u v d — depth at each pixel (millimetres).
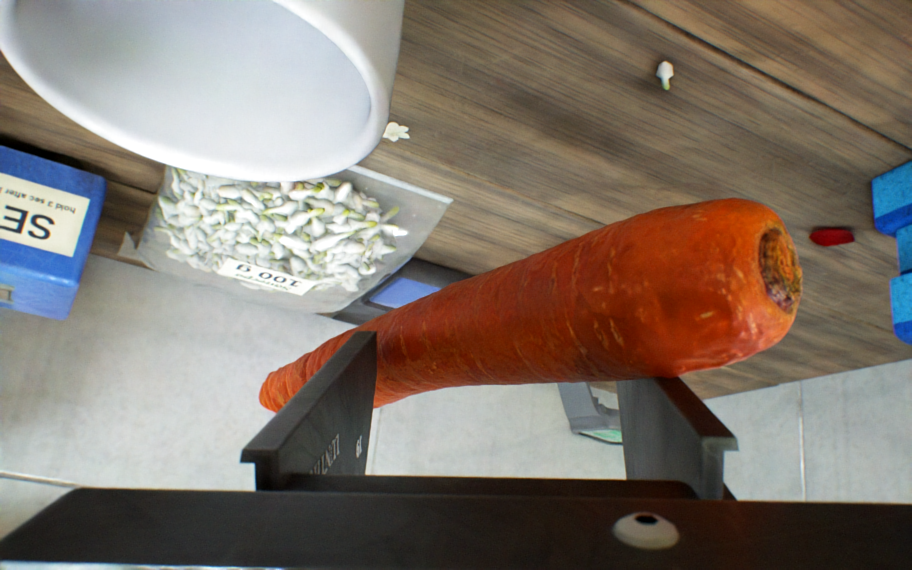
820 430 700
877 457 647
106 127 199
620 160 379
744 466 763
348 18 155
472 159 394
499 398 728
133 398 578
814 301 512
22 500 528
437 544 76
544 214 441
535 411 743
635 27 292
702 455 101
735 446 101
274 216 414
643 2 279
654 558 73
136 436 572
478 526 80
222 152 213
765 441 749
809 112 328
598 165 386
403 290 538
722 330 119
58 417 551
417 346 168
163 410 586
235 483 596
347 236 424
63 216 425
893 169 357
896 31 279
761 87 316
